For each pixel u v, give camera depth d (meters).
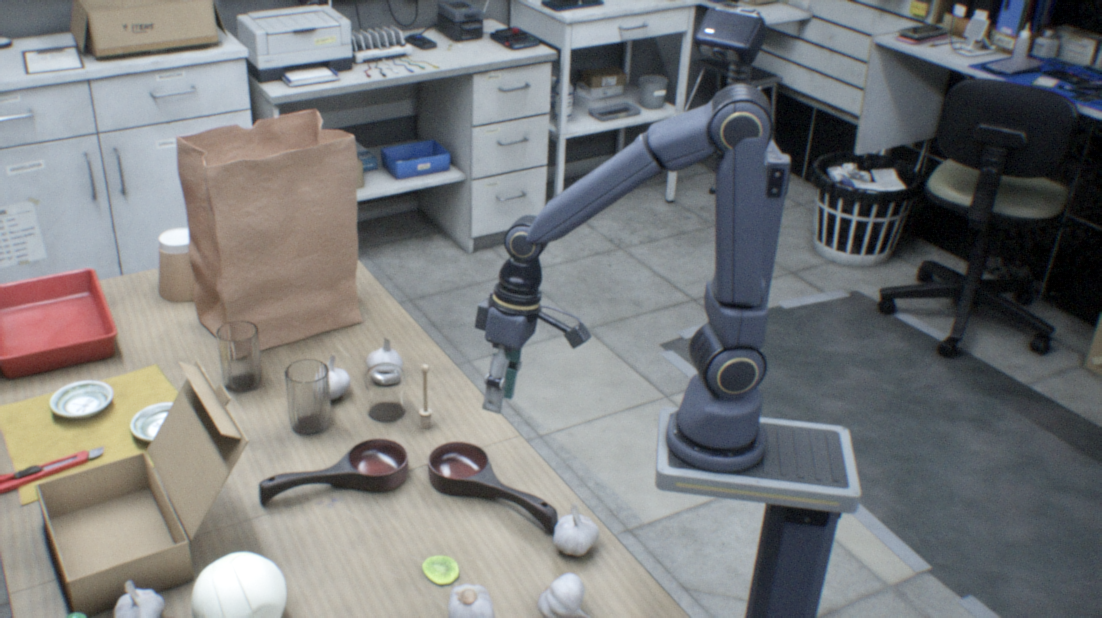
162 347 1.895
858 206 3.927
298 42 3.592
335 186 1.811
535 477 1.583
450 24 4.010
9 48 3.443
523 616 1.348
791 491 1.413
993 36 3.570
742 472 1.439
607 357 3.533
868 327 3.691
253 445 1.651
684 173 4.849
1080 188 3.620
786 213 4.483
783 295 3.886
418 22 4.158
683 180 4.781
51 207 3.390
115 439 1.663
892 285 3.948
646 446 3.122
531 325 1.436
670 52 4.765
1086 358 3.460
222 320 1.907
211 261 1.852
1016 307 3.574
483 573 1.413
